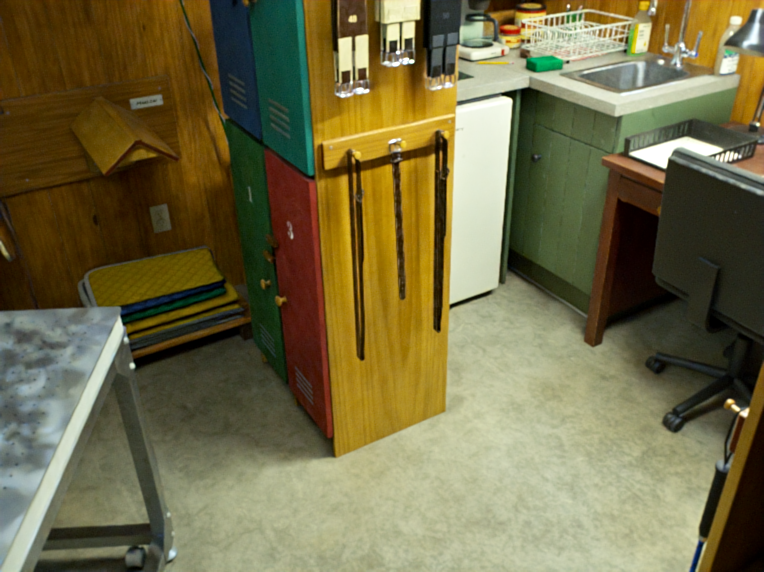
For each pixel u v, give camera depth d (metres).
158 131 2.699
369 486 2.175
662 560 1.929
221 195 2.972
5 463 1.182
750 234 1.893
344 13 1.575
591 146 2.562
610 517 2.056
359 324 1.981
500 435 2.352
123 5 2.475
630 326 2.867
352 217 1.836
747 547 1.147
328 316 2.007
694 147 2.427
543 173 2.815
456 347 2.771
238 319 2.787
